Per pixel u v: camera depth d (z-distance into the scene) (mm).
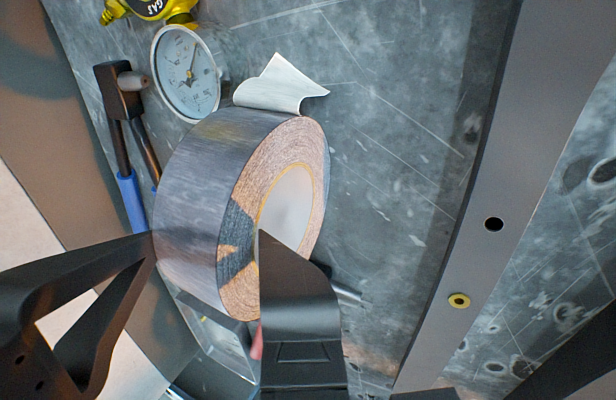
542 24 86
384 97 157
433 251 194
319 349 67
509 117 106
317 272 88
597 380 147
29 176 294
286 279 83
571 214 137
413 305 231
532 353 196
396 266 217
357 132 177
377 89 157
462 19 119
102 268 96
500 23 113
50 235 326
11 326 65
